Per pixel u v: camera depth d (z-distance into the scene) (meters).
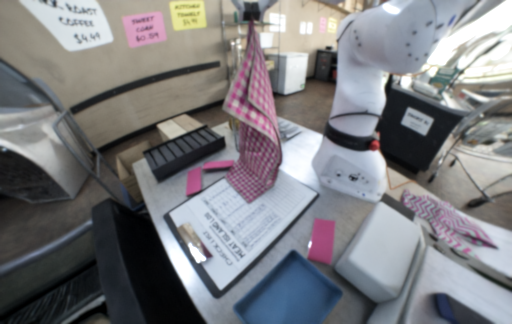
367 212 0.340
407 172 1.606
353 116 0.301
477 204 1.089
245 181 0.418
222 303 0.229
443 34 0.131
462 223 0.271
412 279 0.159
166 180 0.439
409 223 0.233
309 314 0.209
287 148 0.532
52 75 1.268
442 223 0.284
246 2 0.144
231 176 0.429
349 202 0.364
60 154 1.289
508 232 0.261
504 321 0.118
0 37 1.081
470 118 0.944
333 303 0.202
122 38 1.570
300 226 0.327
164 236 0.316
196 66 2.468
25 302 0.363
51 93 1.322
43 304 0.366
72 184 1.434
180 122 1.376
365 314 0.195
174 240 0.310
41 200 1.337
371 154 0.342
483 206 1.154
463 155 1.828
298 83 3.598
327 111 2.843
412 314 0.119
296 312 0.213
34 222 1.189
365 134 0.319
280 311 0.216
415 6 0.125
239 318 0.192
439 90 1.366
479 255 0.229
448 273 0.141
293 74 3.324
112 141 2.175
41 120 1.097
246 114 0.170
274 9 2.726
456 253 0.188
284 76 3.234
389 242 0.214
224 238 0.308
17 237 1.077
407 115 1.374
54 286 0.386
